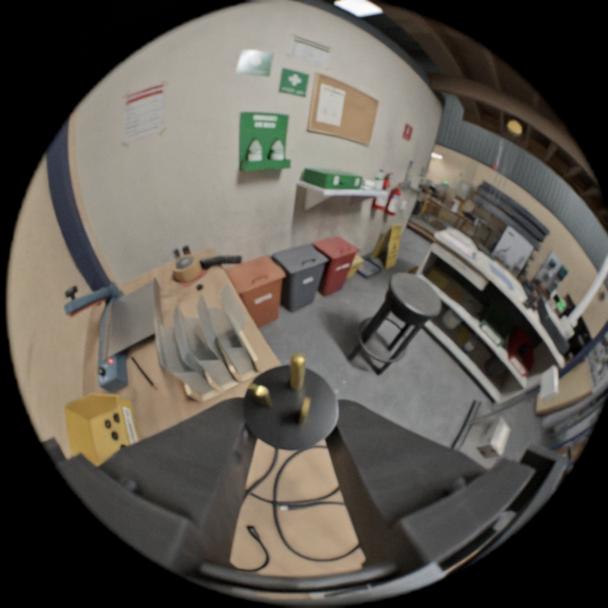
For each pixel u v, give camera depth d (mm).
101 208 388
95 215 376
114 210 457
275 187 1025
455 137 3572
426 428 998
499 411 682
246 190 924
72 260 251
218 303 473
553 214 1773
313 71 478
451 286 1511
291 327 1520
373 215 1874
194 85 283
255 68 350
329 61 429
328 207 1420
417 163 1642
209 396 296
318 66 451
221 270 570
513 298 782
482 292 1365
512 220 3164
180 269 472
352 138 1006
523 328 1010
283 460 246
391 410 1108
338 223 1632
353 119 878
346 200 1480
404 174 1665
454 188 4847
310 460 251
